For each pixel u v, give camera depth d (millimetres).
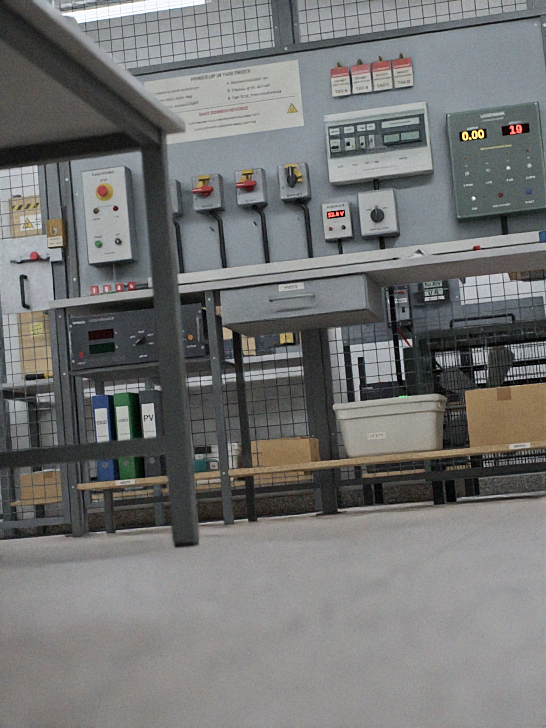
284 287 5311
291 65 5821
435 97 5699
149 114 2641
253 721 461
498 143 5548
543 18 5622
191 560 1941
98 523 8275
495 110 5558
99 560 2299
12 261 6003
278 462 5374
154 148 2729
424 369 6079
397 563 1380
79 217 5954
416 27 5717
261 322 5349
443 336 5773
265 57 5845
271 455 5383
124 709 516
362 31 8183
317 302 5284
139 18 8448
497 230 5616
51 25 2121
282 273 5306
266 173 5812
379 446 5305
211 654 682
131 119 2561
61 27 2133
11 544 5019
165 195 2721
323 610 887
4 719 518
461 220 5594
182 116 5896
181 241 5862
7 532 7825
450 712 444
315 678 557
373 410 5300
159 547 2792
